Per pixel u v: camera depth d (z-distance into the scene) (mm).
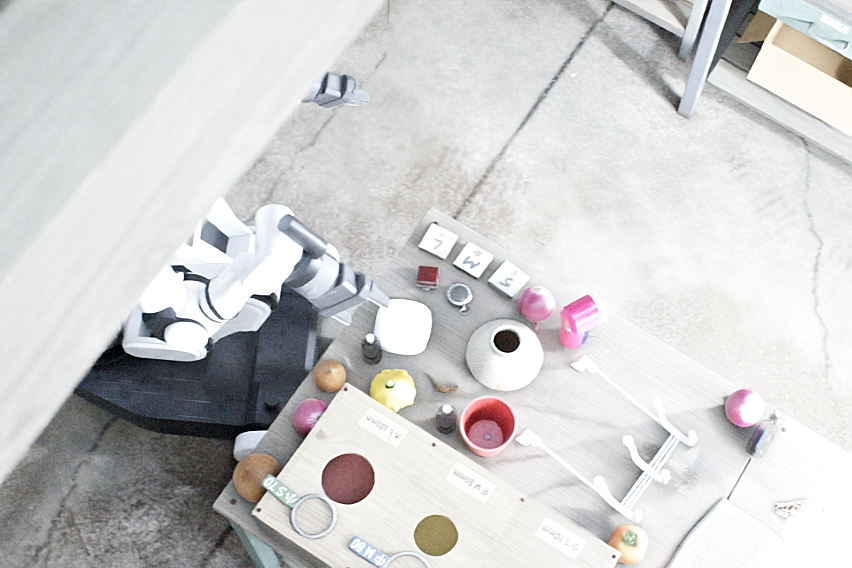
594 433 2497
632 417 2509
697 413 2511
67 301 611
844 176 3609
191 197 674
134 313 3084
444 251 2643
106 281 637
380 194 3595
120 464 3285
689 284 3476
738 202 3577
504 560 2255
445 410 2414
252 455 2421
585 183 3604
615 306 3452
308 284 2230
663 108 3704
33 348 604
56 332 617
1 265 553
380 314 2570
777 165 3625
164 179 635
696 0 3505
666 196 3586
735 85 3548
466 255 2639
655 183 3603
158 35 601
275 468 2406
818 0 2955
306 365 3191
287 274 2182
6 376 594
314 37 703
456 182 3609
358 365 2559
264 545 2766
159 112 593
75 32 602
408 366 2558
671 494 2445
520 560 2255
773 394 3345
